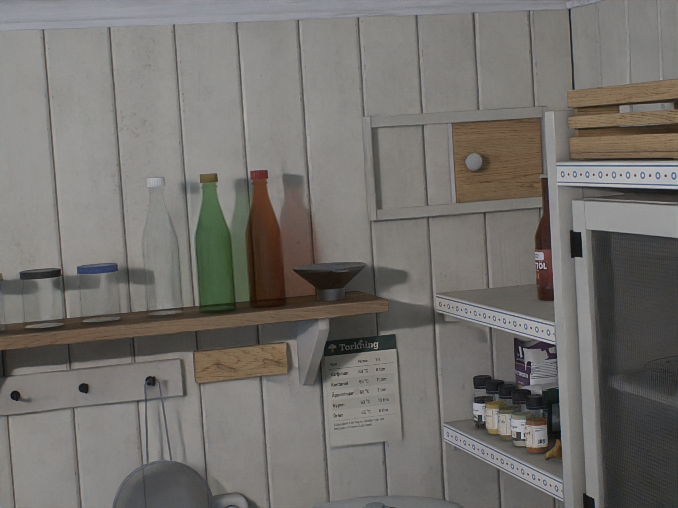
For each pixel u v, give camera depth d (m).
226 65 2.736
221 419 2.776
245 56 2.745
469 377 2.917
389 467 2.880
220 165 2.745
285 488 2.821
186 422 2.757
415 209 2.837
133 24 2.674
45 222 2.658
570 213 2.312
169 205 2.722
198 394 2.762
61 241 2.672
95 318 2.642
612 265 2.204
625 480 2.225
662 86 1.997
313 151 2.795
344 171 2.816
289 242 2.793
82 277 2.684
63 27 2.638
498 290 2.862
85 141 2.670
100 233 2.688
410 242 2.864
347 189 2.820
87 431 2.704
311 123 2.791
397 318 2.865
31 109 2.639
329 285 2.677
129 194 2.699
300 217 2.796
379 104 2.827
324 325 2.645
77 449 2.705
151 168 2.708
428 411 2.897
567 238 2.313
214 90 2.733
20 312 2.656
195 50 2.718
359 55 2.813
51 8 2.616
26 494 2.679
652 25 2.611
